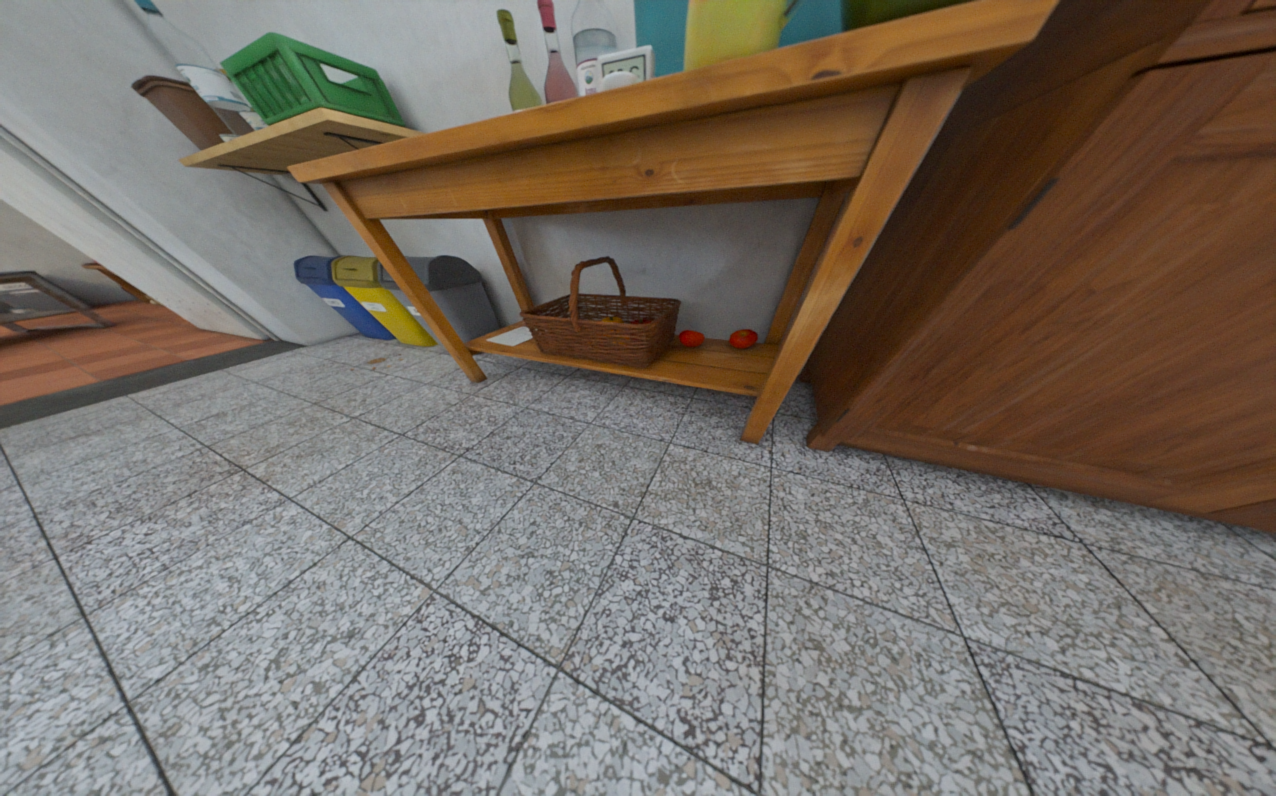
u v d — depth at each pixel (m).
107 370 1.256
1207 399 0.319
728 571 0.435
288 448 0.734
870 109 0.257
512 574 0.443
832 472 0.595
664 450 0.673
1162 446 0.371
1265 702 0.301
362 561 0.471
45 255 2.481
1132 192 0.238
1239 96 0.194
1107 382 0.341
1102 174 0.236
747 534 0.485
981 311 0.334
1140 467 0.403
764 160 0.309
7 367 1.339
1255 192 0.219
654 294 0.938
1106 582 0.403
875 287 0.552
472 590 0.426
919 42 0.206
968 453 0.486
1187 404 0.329
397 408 0.884
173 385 1.093
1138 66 0.207
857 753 0.283
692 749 0.289
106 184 0.915
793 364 0.474
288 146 0.812
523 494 0.577
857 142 0.275
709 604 0.398
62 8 0.790
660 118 0.300
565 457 0.665
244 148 0.812
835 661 0.342
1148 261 0.261
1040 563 0.427
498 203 0.464
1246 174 0.216
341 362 1.229
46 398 1.039
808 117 0.274
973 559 0.436
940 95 0.233
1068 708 0.303
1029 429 0.418
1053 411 0.387
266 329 1.479
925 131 0.249
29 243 2.415
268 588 0.439
